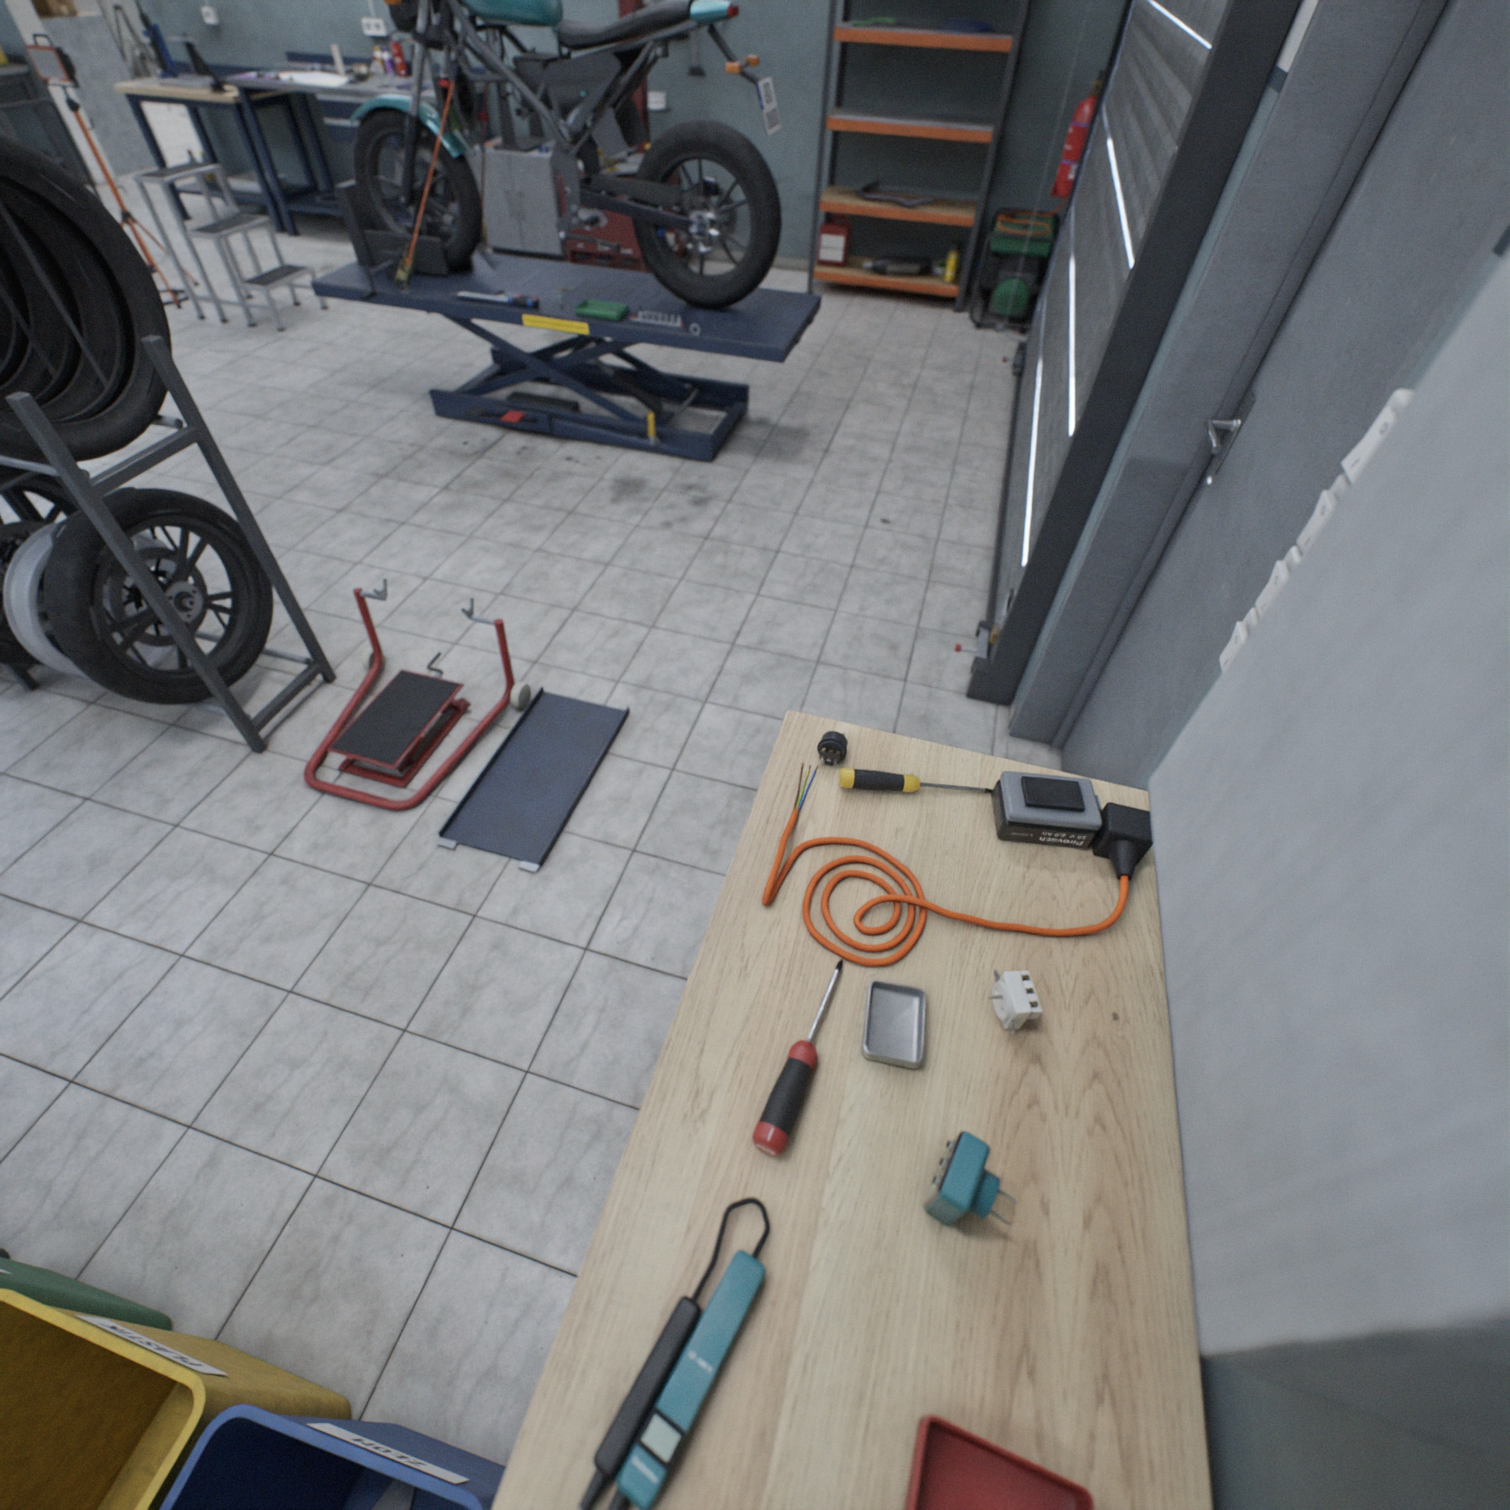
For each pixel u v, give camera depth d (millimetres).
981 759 1020
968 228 4909
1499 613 284
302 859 1934
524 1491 533
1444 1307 239
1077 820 886
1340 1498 455
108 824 1992
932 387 4056
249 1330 1291
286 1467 977
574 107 2731
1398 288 1016
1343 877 337
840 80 4553
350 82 4838
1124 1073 741
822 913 849
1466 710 289
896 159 4762
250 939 1780
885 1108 714
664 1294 612
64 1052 1594
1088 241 2689
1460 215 916
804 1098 718
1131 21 3158
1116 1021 777
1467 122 948
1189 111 1347
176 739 2201
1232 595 1310
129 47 9526
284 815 2026
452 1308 1318
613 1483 537
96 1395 1091
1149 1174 681
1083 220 3031
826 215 5069
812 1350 590
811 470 3398
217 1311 1307
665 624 2622
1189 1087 426
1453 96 994
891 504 3214
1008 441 3594
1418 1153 262
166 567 2277
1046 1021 775
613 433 3450
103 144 6563
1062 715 2185
